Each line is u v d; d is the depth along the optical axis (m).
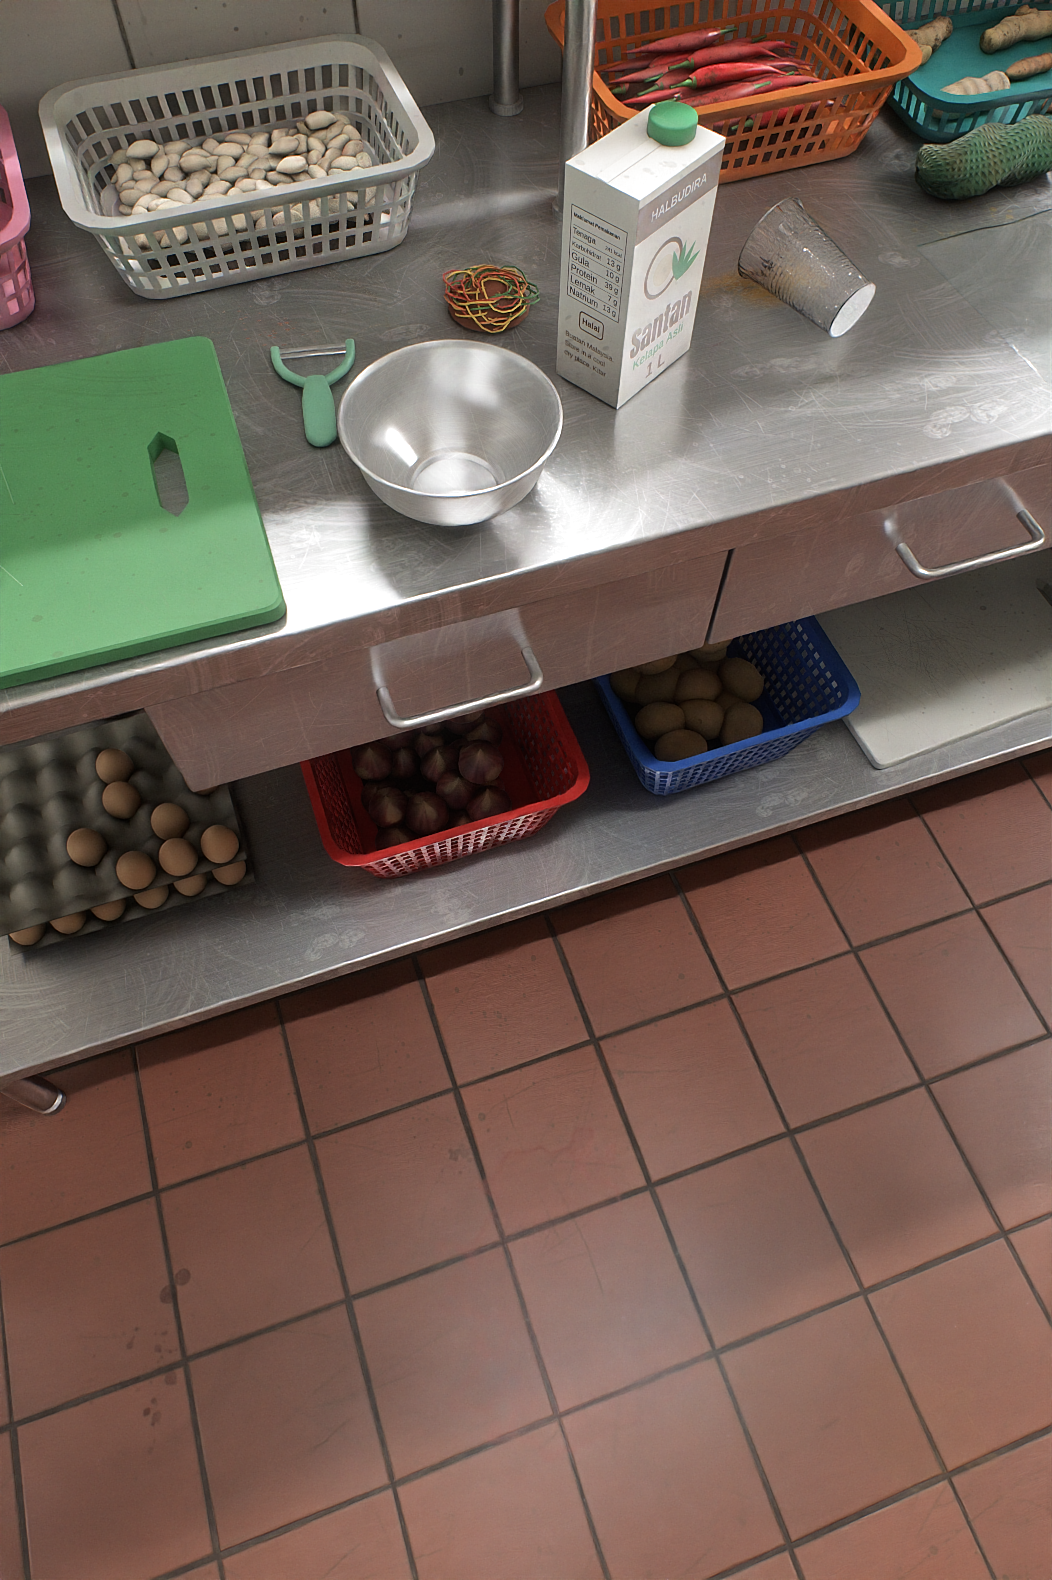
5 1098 1.384
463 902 1.287
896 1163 1.352
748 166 0.964
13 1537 1.153
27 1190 1.328
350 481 0.771
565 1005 1.452
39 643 0.677
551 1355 1.242
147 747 1.301
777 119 0.930
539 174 0.962
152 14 0.886
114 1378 1.227
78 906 1.194
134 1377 1.229
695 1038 1.430
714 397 0.818
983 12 1.086
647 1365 1.238
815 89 0.879
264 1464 1.187
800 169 0.969
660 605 0.844
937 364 0.839
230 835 1.210
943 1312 1.269
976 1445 1.201
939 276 0.894
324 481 0.771
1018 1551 1.153
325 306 0.868
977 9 1.114
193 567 0.709
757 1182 1.340
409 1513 1.165
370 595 0.719
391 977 1.470
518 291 0.849
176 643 0.692
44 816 1.259
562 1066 1.410
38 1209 1.317
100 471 0.752
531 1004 1.452
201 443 0.767
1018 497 0.888
